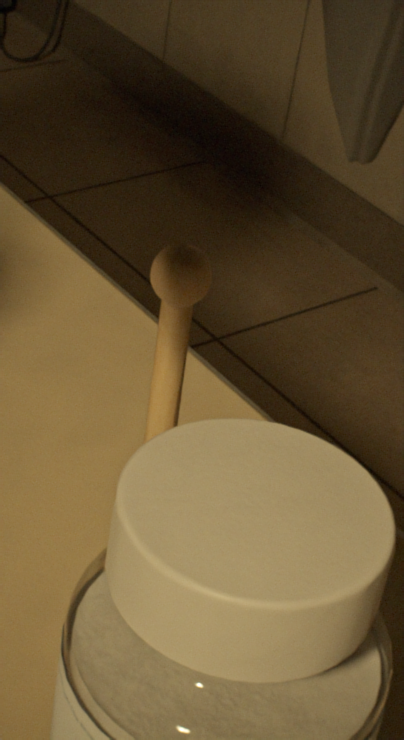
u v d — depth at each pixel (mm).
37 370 425
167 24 2220
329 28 157
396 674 345
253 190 2148
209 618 230
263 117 2094
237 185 2166
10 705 320
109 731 249
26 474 386
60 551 363
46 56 2456
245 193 2149
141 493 244
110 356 437
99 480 388
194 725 251
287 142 2065
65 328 446
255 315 1871
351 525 245
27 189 2060
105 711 249
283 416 1696
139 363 436
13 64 2409
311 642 233
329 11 155
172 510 242
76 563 360
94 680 256
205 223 2055
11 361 427
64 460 393
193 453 255
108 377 428
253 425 265
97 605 271
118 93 2365
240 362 1777
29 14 2534
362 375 1792
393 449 1674
